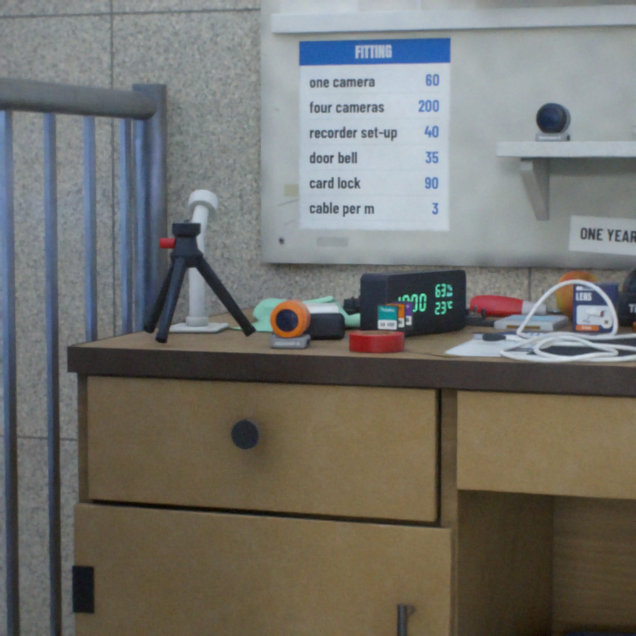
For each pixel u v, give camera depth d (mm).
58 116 2475
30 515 2542
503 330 2015
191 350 1797
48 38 2469
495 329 2036
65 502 2522
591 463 1673
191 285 2008
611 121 2213
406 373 1718
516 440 1694
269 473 1778
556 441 1682
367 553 1750
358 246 2332
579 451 1676
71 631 2537
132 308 2336
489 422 1701
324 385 1752
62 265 2492
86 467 1861
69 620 2536
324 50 2324
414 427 1726
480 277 2302
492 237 2274
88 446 1841
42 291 2506
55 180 2107
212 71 2396
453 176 2283
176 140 2421
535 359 1686
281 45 2342
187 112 2412
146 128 2366
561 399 1677
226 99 2393
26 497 2542
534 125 2244
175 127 2420
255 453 1781
